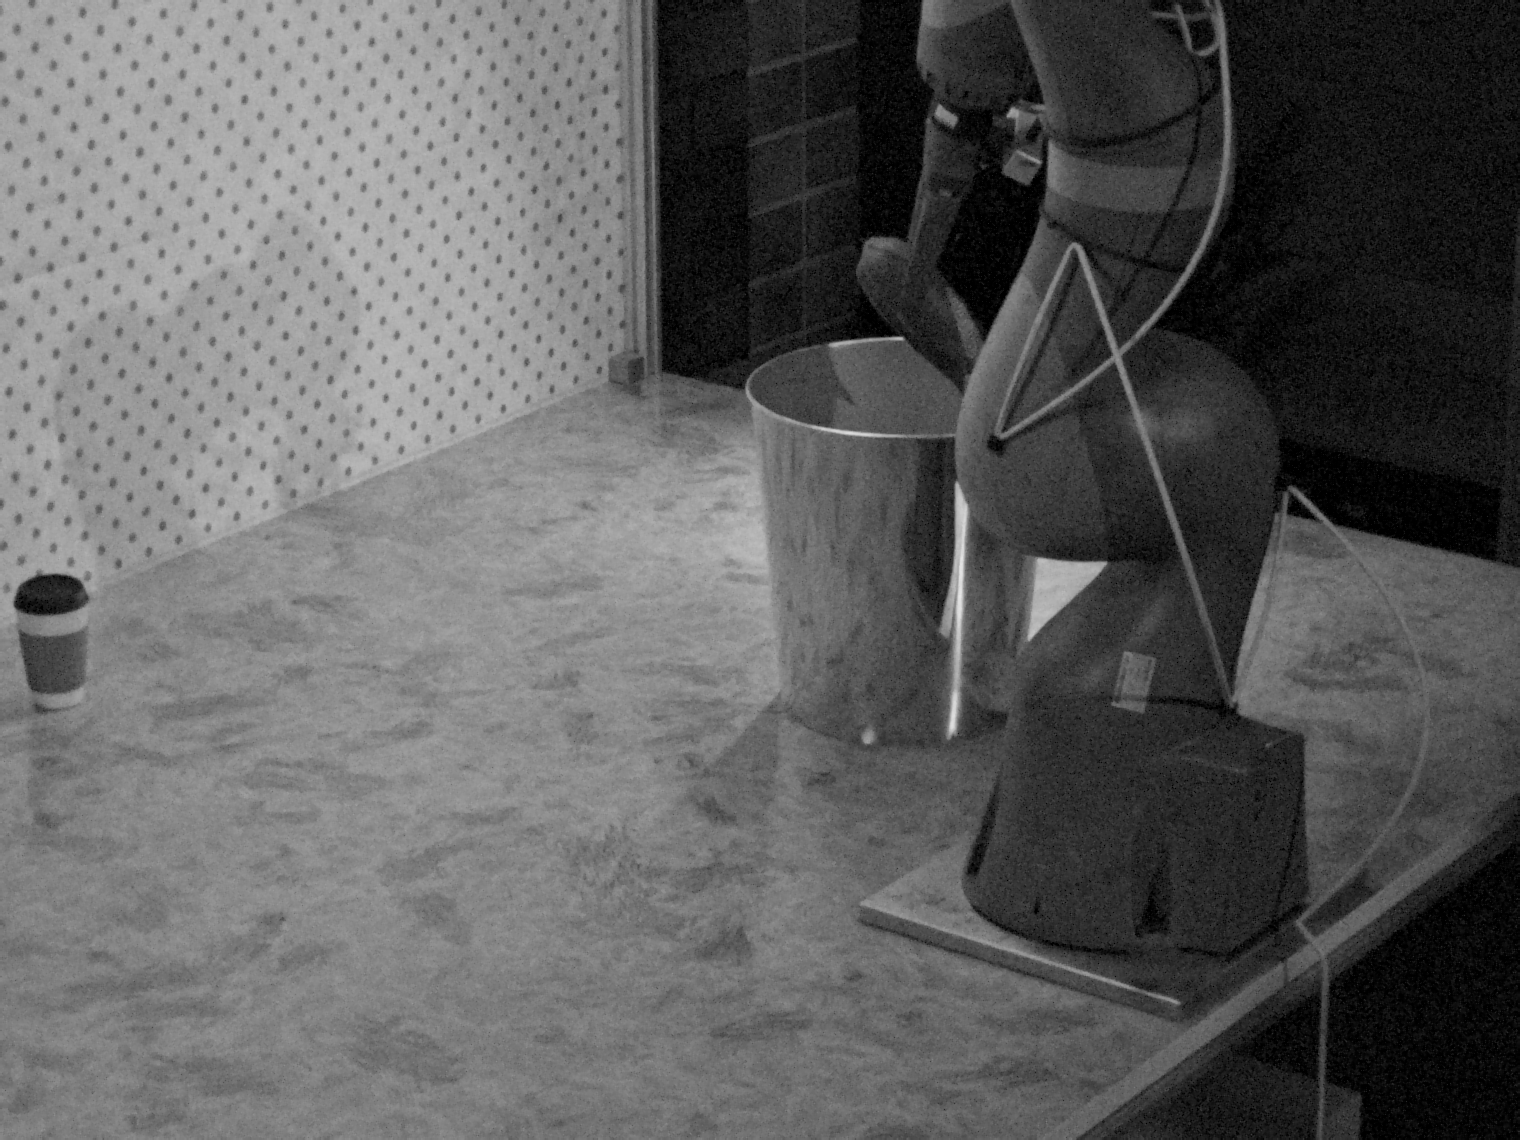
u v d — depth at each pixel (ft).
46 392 12.175
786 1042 9.671
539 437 13.858
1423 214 21.984
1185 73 9.440
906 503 11.016
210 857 10.674
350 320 13.236
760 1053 9.619
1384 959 16.601
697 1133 9.254
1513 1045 15.946
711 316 15.613
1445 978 16.498
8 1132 9.278
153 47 12.246
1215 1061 9.937
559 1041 9.683
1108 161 9.450
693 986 9.951
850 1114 9.334
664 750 11.322
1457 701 11.619
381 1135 9.254
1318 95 22.195
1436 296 22.077
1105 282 9.544
